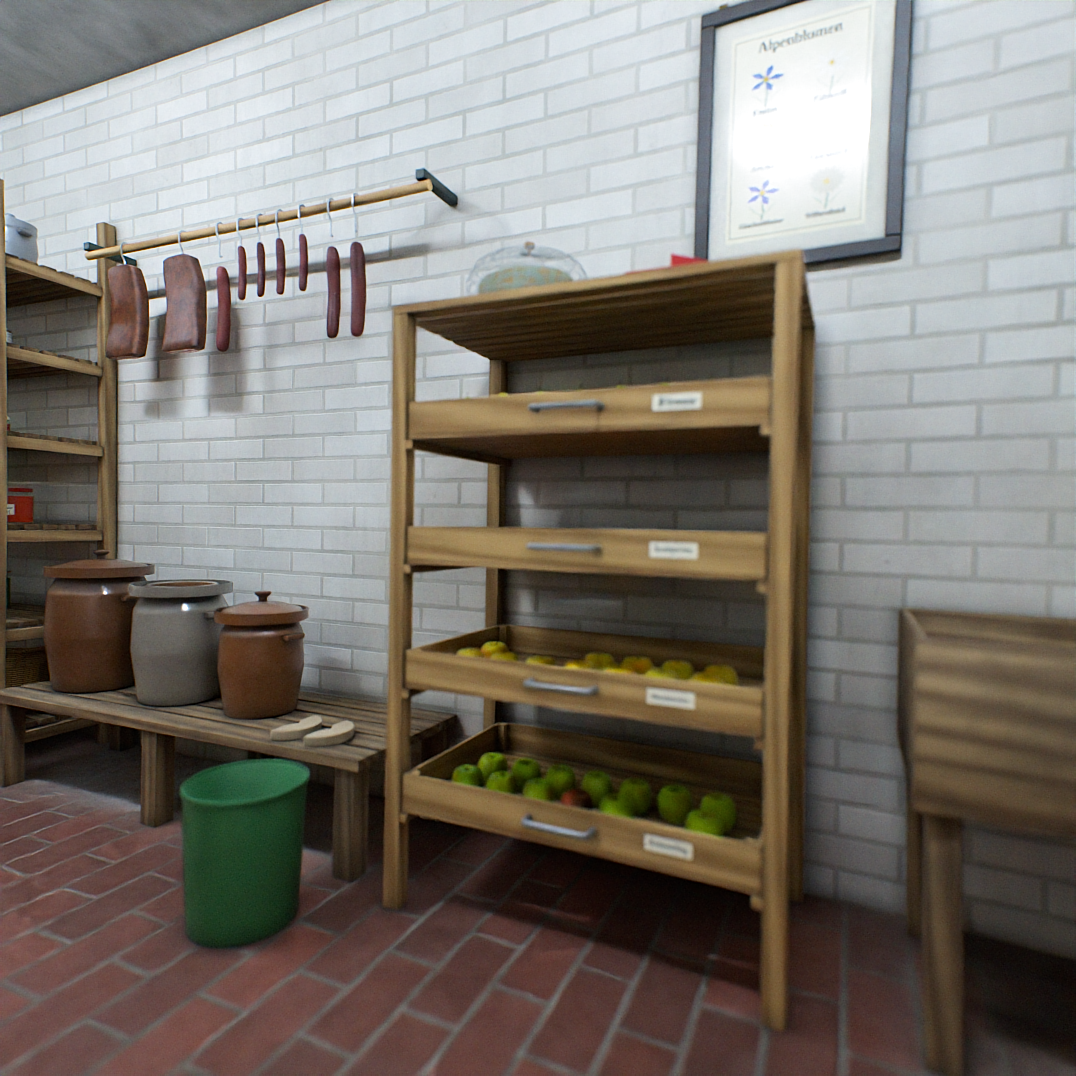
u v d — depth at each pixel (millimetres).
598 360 1890
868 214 1603
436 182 1959
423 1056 1157
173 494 2591
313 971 1365
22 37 2496
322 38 2275
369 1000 1286
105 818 2040
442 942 1459
